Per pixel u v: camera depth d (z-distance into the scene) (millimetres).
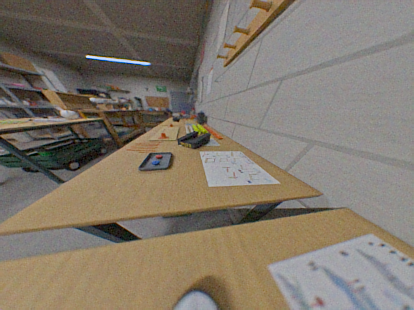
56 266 115
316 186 258
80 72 3277
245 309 95
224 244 140
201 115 1327
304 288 107
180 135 731
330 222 176
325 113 234
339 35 209
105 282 106
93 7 1200
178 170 307
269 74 378
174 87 3920
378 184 174
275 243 144
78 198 199
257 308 95
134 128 2969
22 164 1000
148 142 548
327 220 180
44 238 608
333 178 227
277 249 138
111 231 288
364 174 188
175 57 2260
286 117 323
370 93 177
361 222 179
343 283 112
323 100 237
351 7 193
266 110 401
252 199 216
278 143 356
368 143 182
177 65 2662
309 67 260
